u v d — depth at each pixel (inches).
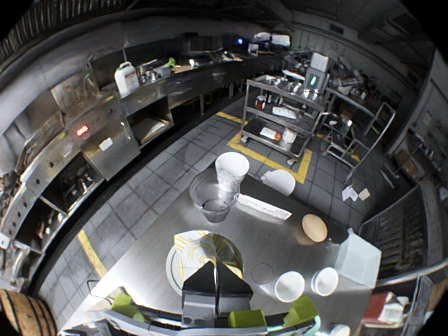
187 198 16.18
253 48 96.66
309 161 62.73
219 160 14.97
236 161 15.71
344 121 71.32
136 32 44.01
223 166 16.05
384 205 45.05
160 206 48.84
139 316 2.62
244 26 100.19
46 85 23.26
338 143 56.18
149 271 11.12
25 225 20.36
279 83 40.54
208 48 86.77
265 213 15.09
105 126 37.83
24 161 18.63
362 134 50.07
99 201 48.58
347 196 46.71
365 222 37.68
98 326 4.00
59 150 25.94
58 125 29.07
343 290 8.58
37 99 21.17
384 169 61.69
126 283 9.98
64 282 24.27
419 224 9.49
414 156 44.88
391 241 18.27
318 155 65.63
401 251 12.22
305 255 11.96
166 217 14.73
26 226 20.77
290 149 57.57
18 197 13.93
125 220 44.74
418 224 9.87
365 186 53.29
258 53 107.66
